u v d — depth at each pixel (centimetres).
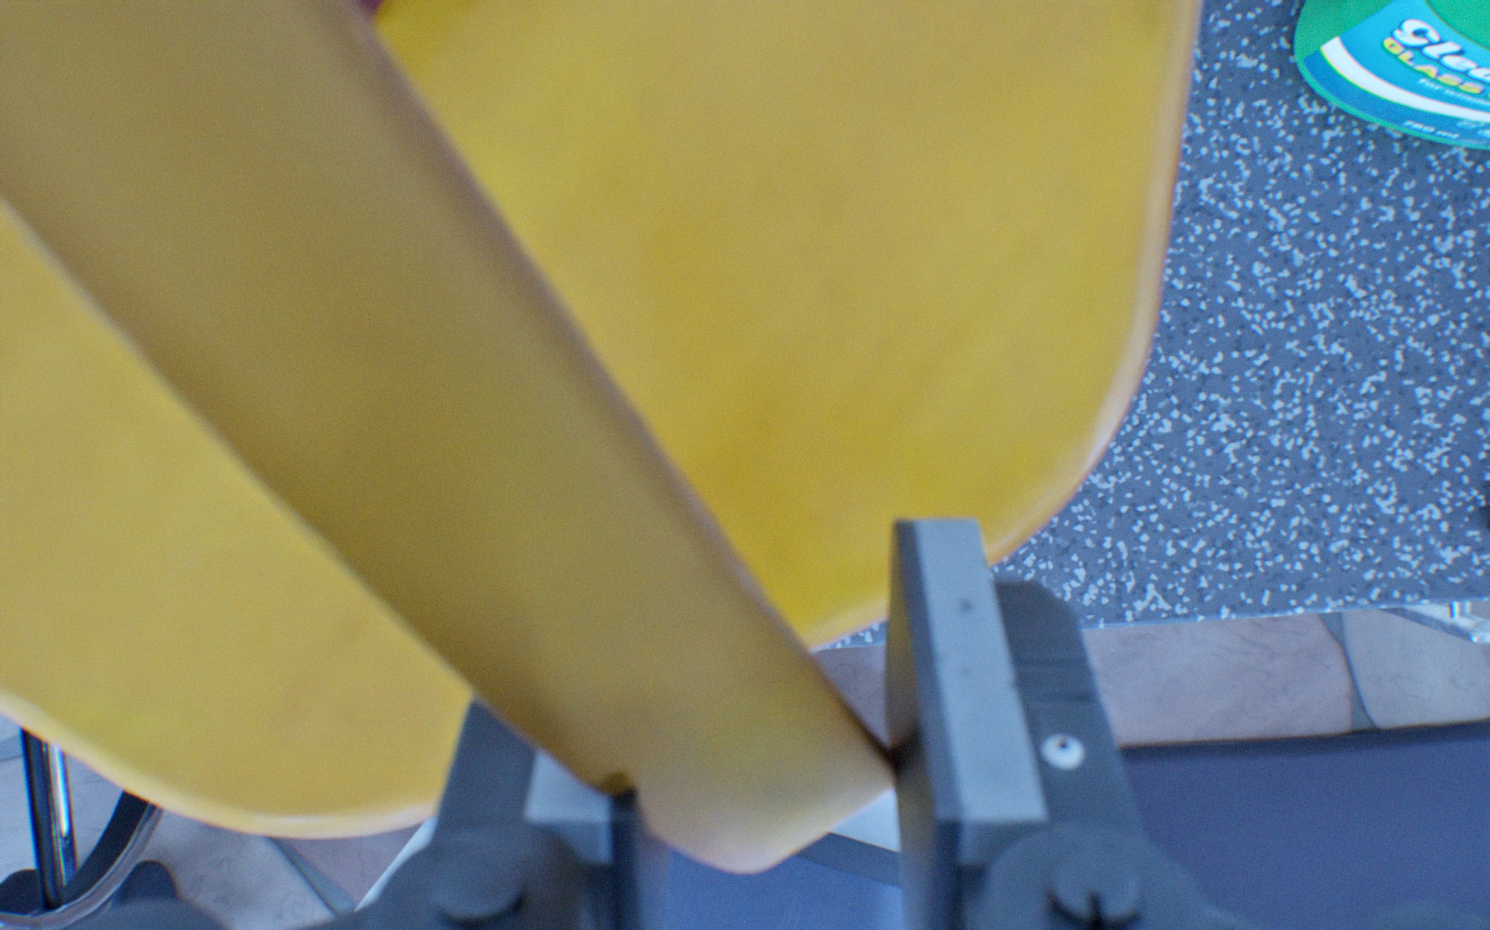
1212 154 51.1
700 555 7.3
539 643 7.3
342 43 5.3
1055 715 9.7
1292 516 51.9
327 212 5.6
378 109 5.5
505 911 7.6
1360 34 45.0
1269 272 51.3
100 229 5.4
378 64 5.4
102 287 5.5
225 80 5.3
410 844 74.4
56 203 5.3
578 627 7.3
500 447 6.4
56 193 5.3
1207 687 141.5
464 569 6.8
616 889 8.7
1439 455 51.7
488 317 6.1
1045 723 9.7
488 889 7.6
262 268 5.7
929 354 17.0
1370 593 52.1
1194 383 51.6
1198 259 51.3
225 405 5.9
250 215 5.5
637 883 8.7
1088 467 17.4
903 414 17.1
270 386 5.9
